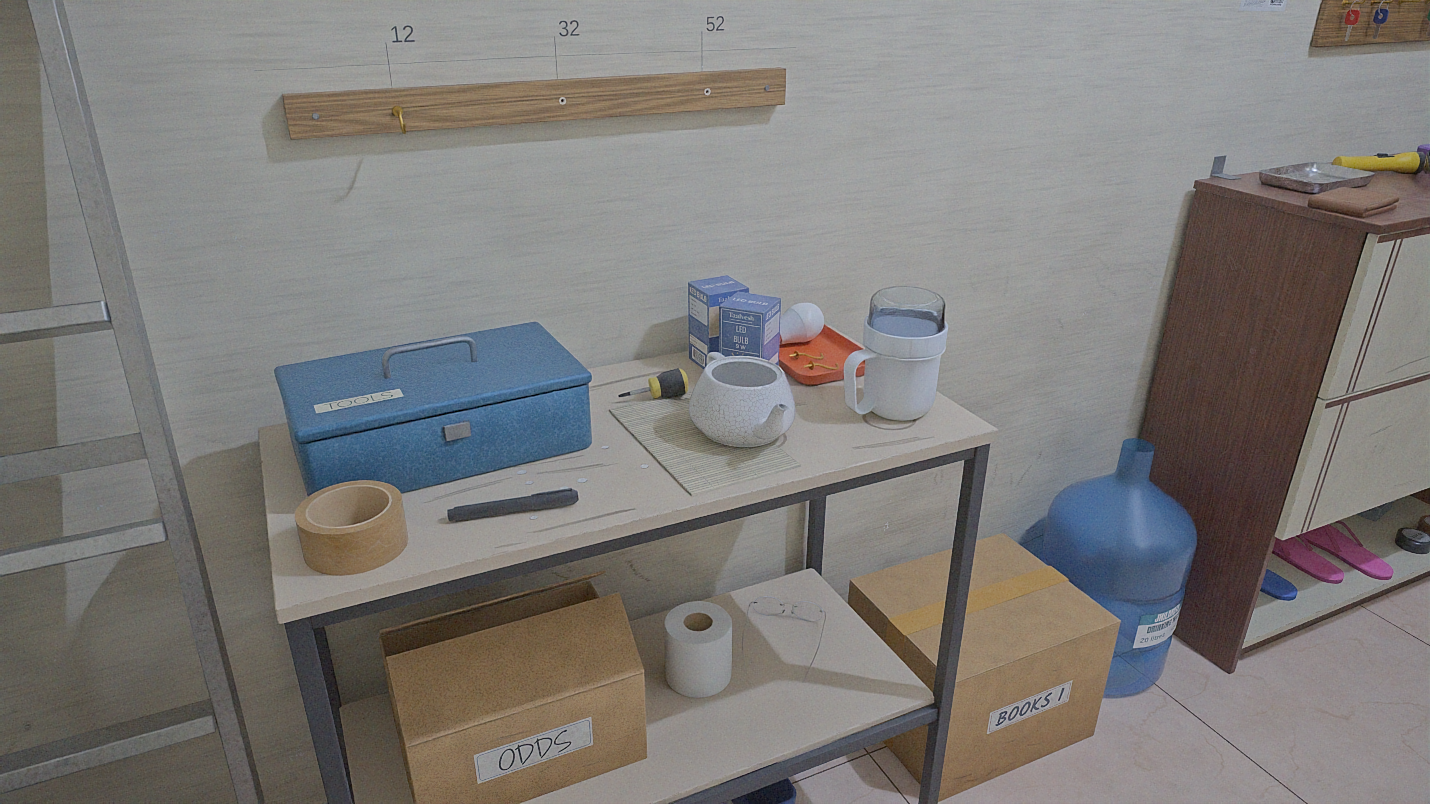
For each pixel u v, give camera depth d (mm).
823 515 1643
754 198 1384
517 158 1212
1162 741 1735
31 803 1272
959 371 1704
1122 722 1777
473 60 1143
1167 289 1862
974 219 1579
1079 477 1977
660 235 1342
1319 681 1879
